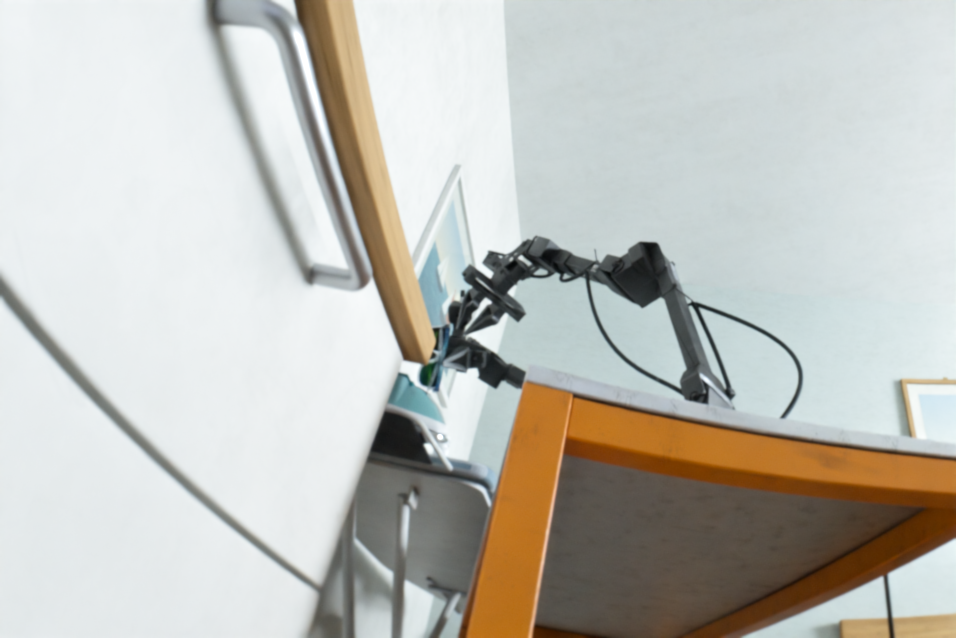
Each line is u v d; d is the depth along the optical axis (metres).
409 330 0.433
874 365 2.690
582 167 2.561
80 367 0.150
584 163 2.547
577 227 2.772
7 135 0.123
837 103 2.315
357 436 0.368
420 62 1.470
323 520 0.316
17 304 0.130
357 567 1.195
